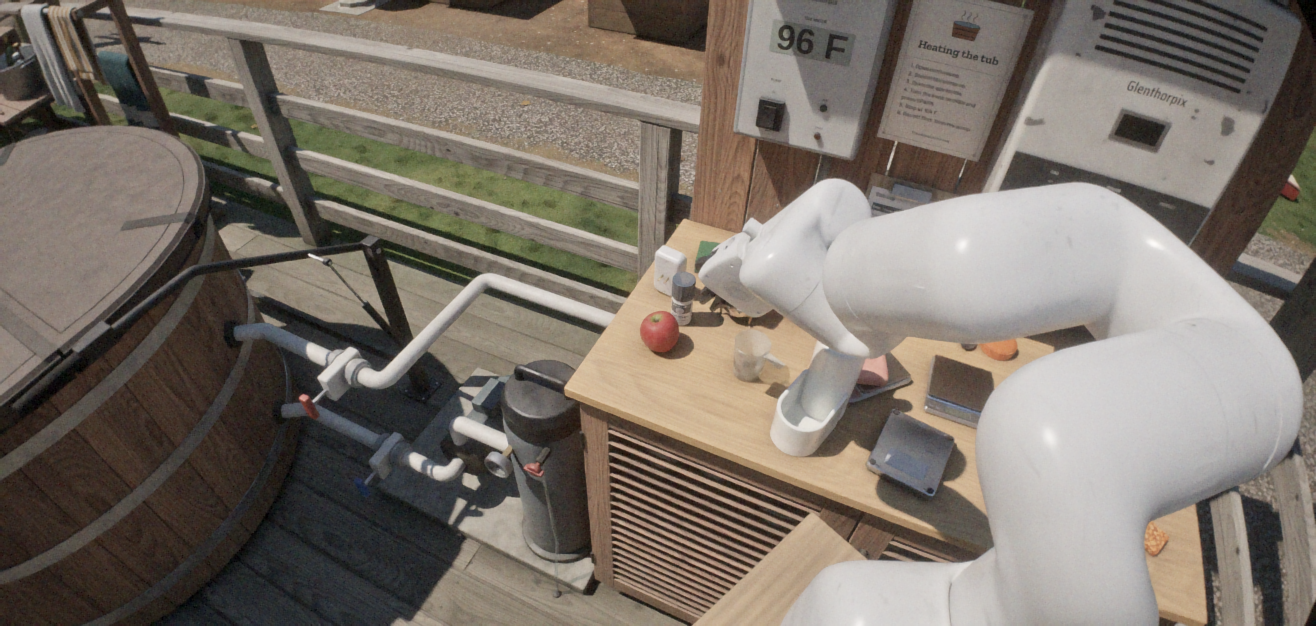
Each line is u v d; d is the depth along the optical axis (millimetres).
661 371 1052
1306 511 1007
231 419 1551
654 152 1608
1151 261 305
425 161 3182
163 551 1414
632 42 4387
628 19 4432
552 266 2595
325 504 1791
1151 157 787
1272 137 782
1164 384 234
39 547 1148
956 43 922
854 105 983
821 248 578
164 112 2406
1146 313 309
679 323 1124
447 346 2255
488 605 1600
